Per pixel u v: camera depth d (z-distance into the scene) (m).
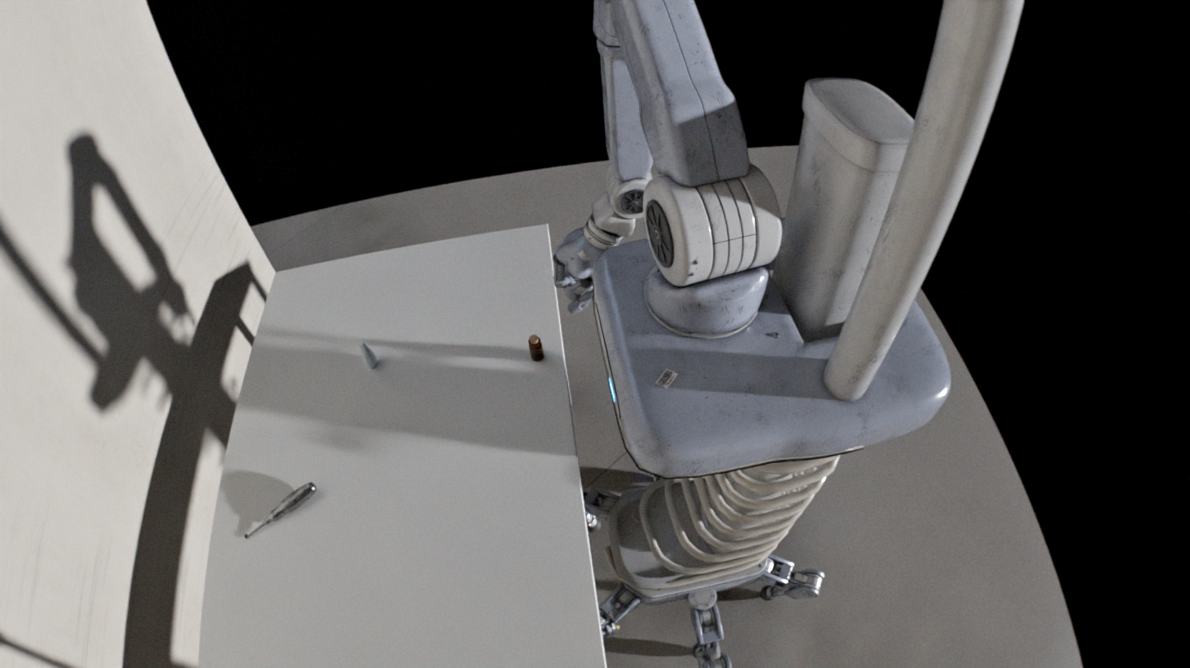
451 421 1.008
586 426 1.847
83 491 0.762
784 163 2.706
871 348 0.475
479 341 1.121
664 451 0.538
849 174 0.471
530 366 1.073
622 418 0.585
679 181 0.513
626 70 0.639
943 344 1.929
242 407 1.054
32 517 0.603
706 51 0.502
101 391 0.872
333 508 0.906
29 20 0.563
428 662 0.736
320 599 0.799
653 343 0.609
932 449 1.663
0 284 0.594
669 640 1.392
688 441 0.536
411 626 0.773
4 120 0.563
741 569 1.220
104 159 0.899
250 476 0.950
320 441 0.994
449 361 1.094
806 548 1.517
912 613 1.335
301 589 0.809
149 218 1.085
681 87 0.497
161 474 1.034
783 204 2.495
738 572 1.238
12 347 0.621
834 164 0.485
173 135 1.176
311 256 2.516
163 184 1.142
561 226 2.484
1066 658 1.100
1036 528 1.411
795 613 1.398
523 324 1.140
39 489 0.639
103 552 0.775
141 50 0.986
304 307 1.225
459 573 0.828
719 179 0.514
